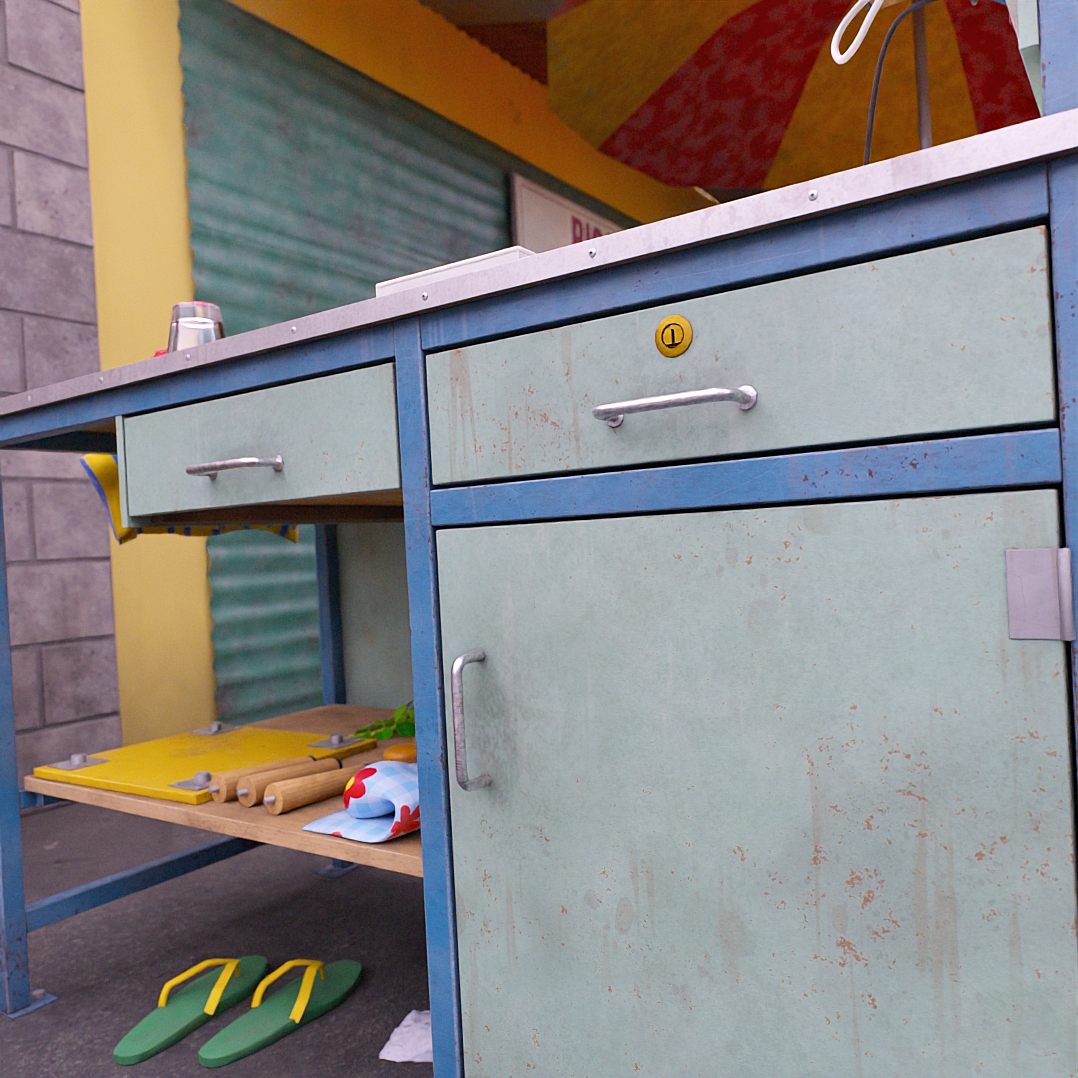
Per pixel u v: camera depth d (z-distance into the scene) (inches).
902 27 127.22
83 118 92.83
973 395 20.70
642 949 26.07
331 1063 41.67
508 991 28.87
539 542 27.61
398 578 64.09
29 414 44.19
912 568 21.57
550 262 26.26
